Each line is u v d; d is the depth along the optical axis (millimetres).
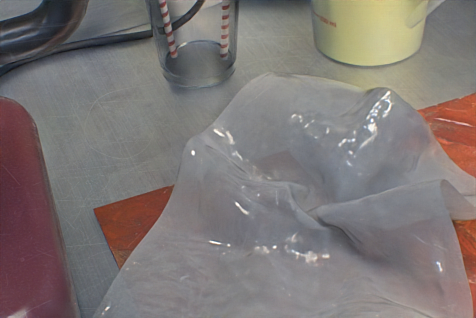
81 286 594
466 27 803
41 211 428
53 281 394
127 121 726
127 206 644
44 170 462
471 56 768
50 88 767
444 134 686
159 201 647
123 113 734
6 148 461
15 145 463
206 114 727
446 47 781
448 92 732
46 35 388
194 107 735
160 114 730
